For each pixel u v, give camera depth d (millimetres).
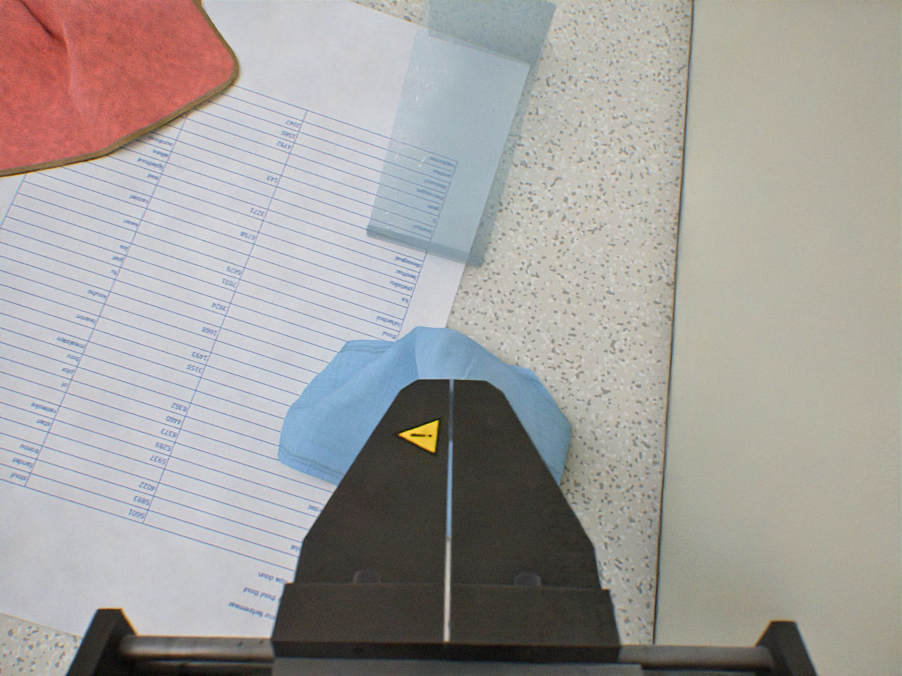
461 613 128
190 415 368
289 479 368
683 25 445
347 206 399
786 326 287
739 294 333
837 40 279
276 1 417
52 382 364
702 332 370
